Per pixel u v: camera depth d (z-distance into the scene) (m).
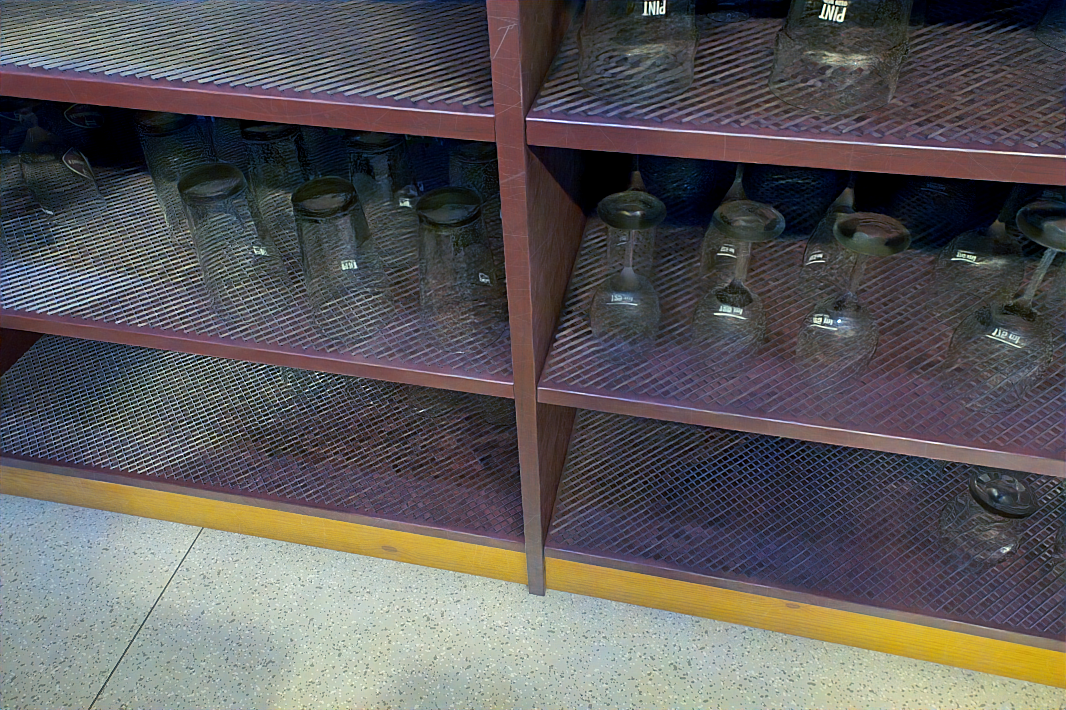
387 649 1.003
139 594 1.071
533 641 1.005
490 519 0.998
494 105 0.571
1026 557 0.946
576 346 0.811
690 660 0.982
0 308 0.883
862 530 0.972
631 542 0.968
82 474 1.088
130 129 1.167
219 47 0.671
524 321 0.711
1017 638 0.886
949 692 0.949
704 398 0.757
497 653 0.995
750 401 0.748
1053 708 0.935
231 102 0.622
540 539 0.954
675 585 0.982
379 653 1.000
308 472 1.065
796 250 0.918
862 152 0.540
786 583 0.924
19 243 0.967
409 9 0.722
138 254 0.944
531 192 0.634
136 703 0.966
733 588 0.942
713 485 1.027
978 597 0.910
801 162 0.554
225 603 1.057
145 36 0.689
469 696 0.958
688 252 0.922
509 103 0.567
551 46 0.638
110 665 1.002
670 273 0.897
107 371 1.212
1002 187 0.996
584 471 1.053
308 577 1.080
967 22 0.663
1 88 0.662
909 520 0.984
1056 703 0.939
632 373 0.784
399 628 1.023
